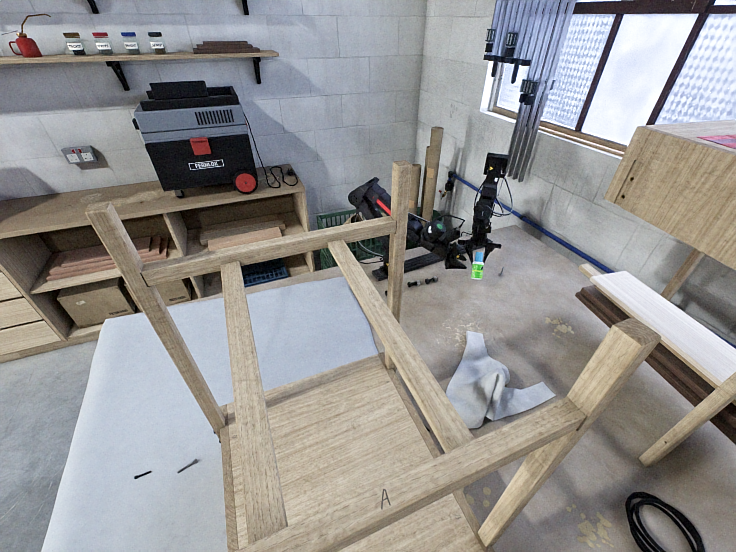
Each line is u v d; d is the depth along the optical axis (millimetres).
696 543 705
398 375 1052
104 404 960
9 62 1570
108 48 1718
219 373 1050
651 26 1269
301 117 2405
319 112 2433
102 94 1922
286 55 2156
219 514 753
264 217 2617
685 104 1231
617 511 766
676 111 1261
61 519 738
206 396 656
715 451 874
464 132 2259
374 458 682
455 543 573
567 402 313
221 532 727
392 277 670
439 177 2667
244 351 375
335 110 2468
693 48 1175
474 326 1221
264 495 263
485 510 765
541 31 1513
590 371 286
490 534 539
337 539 230
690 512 765
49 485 1609
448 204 2641
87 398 989
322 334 1182
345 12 2147
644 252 1392
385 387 813
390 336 394
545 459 369
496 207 2146
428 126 2639
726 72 1114
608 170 1447
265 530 245
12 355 2168
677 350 871
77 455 847
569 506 773
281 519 250
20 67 1739
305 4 2044
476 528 590
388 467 669
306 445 702
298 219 2689
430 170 2179
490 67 1939
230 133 1917
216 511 758
